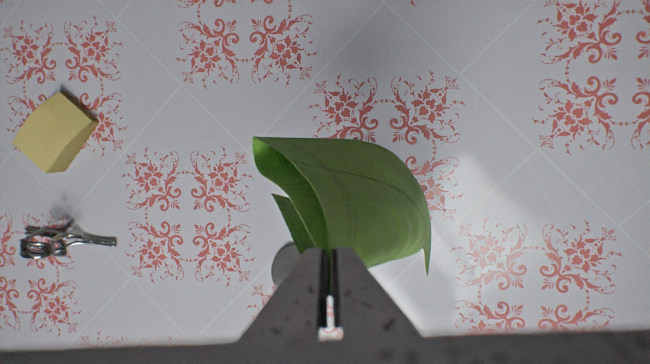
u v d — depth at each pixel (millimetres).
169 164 453
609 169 381
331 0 408
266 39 423
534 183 393
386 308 91
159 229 462
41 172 480
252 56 427
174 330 470
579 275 394
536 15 380
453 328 418
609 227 386
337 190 194
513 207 398
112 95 456
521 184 395
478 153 399
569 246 393
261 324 87
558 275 397
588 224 388
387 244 189
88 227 476
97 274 480
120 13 446
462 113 398
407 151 409
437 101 401
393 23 401
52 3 458
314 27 413
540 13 379
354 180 226
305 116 423
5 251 497
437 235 412
